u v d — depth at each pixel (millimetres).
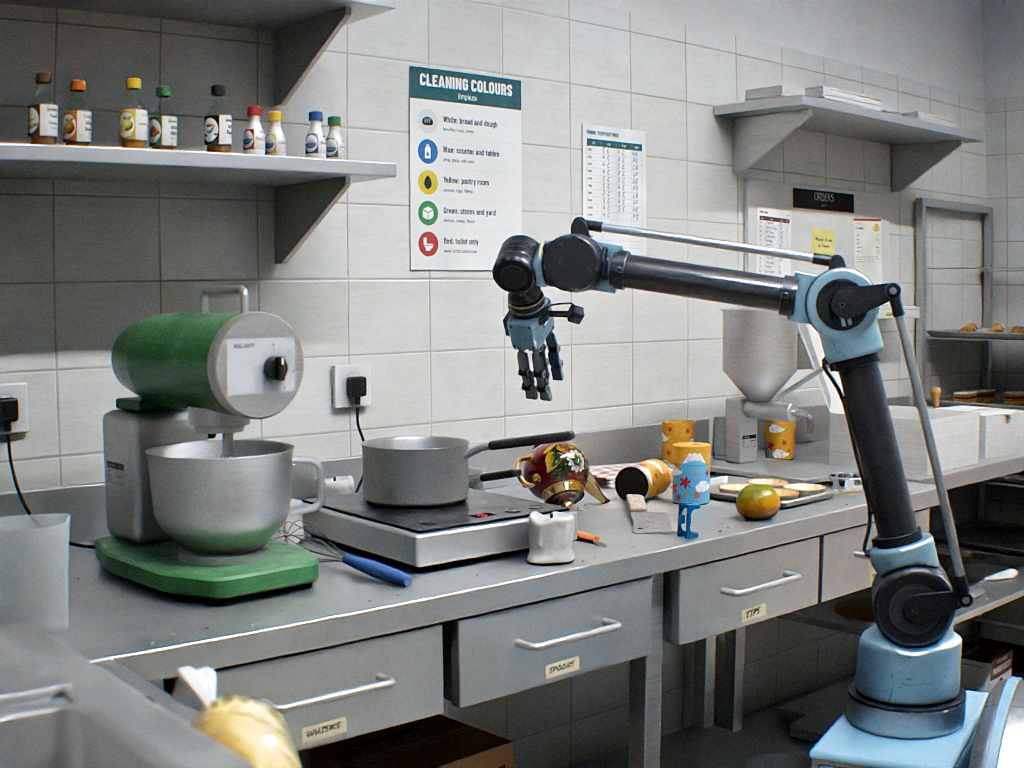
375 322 2445
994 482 3605
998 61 3956
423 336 2524
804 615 2972
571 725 2867
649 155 2930
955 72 3876
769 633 3351
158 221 2129
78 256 2035
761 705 3351
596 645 1914
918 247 3716
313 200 2168
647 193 2932
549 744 2824
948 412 2974
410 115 2465
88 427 2065
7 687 803
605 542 2055
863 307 1852
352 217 2395
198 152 1869
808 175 3352
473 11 2559
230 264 2228
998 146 3987
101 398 2078
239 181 2134
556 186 2740
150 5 1992
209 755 712
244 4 2021
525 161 2676
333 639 1586
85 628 1503
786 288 1925
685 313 3043
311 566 1718
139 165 1820
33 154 1694
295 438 2340
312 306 2348
